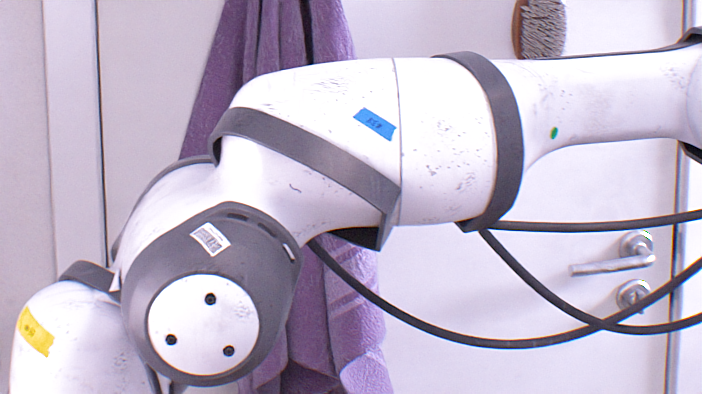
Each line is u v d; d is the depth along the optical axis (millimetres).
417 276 2479
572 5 2445
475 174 1144
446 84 1154
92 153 2310
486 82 1159
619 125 1262
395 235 2457
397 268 2469
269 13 2265
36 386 1190
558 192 2503
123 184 2346
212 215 1130
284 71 1186
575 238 2526
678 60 1263
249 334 1113
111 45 2301
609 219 2533
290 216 1154
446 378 2526
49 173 2314
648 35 2483
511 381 2553
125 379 1189
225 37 2325
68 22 2264
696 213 1208
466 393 2540
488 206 1166
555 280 2534
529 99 1195
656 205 2547
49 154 2309
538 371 2561
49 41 2264
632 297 2554
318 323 2295
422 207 1153
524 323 2537
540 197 2498
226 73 2327
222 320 1105
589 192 2515
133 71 2316
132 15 2299
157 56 2319
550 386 2571
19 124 2290
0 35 2259
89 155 2309
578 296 2549
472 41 2420
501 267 2508
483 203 1161
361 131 1140
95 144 2308
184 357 1114
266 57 2271
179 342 1110
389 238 2455
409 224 1175
